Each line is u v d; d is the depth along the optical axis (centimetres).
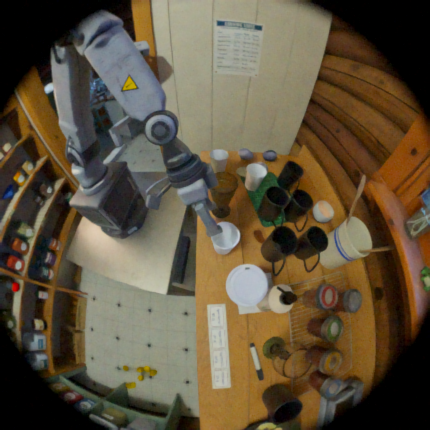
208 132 78.8
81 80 11.0
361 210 38.5
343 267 41.7
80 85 11.6
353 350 24.1
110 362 74.6
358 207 39.9
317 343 29.0
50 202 73.7
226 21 26.0
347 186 45.1
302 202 49.0
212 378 25.8
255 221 52.1
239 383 24.7
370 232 34.0
